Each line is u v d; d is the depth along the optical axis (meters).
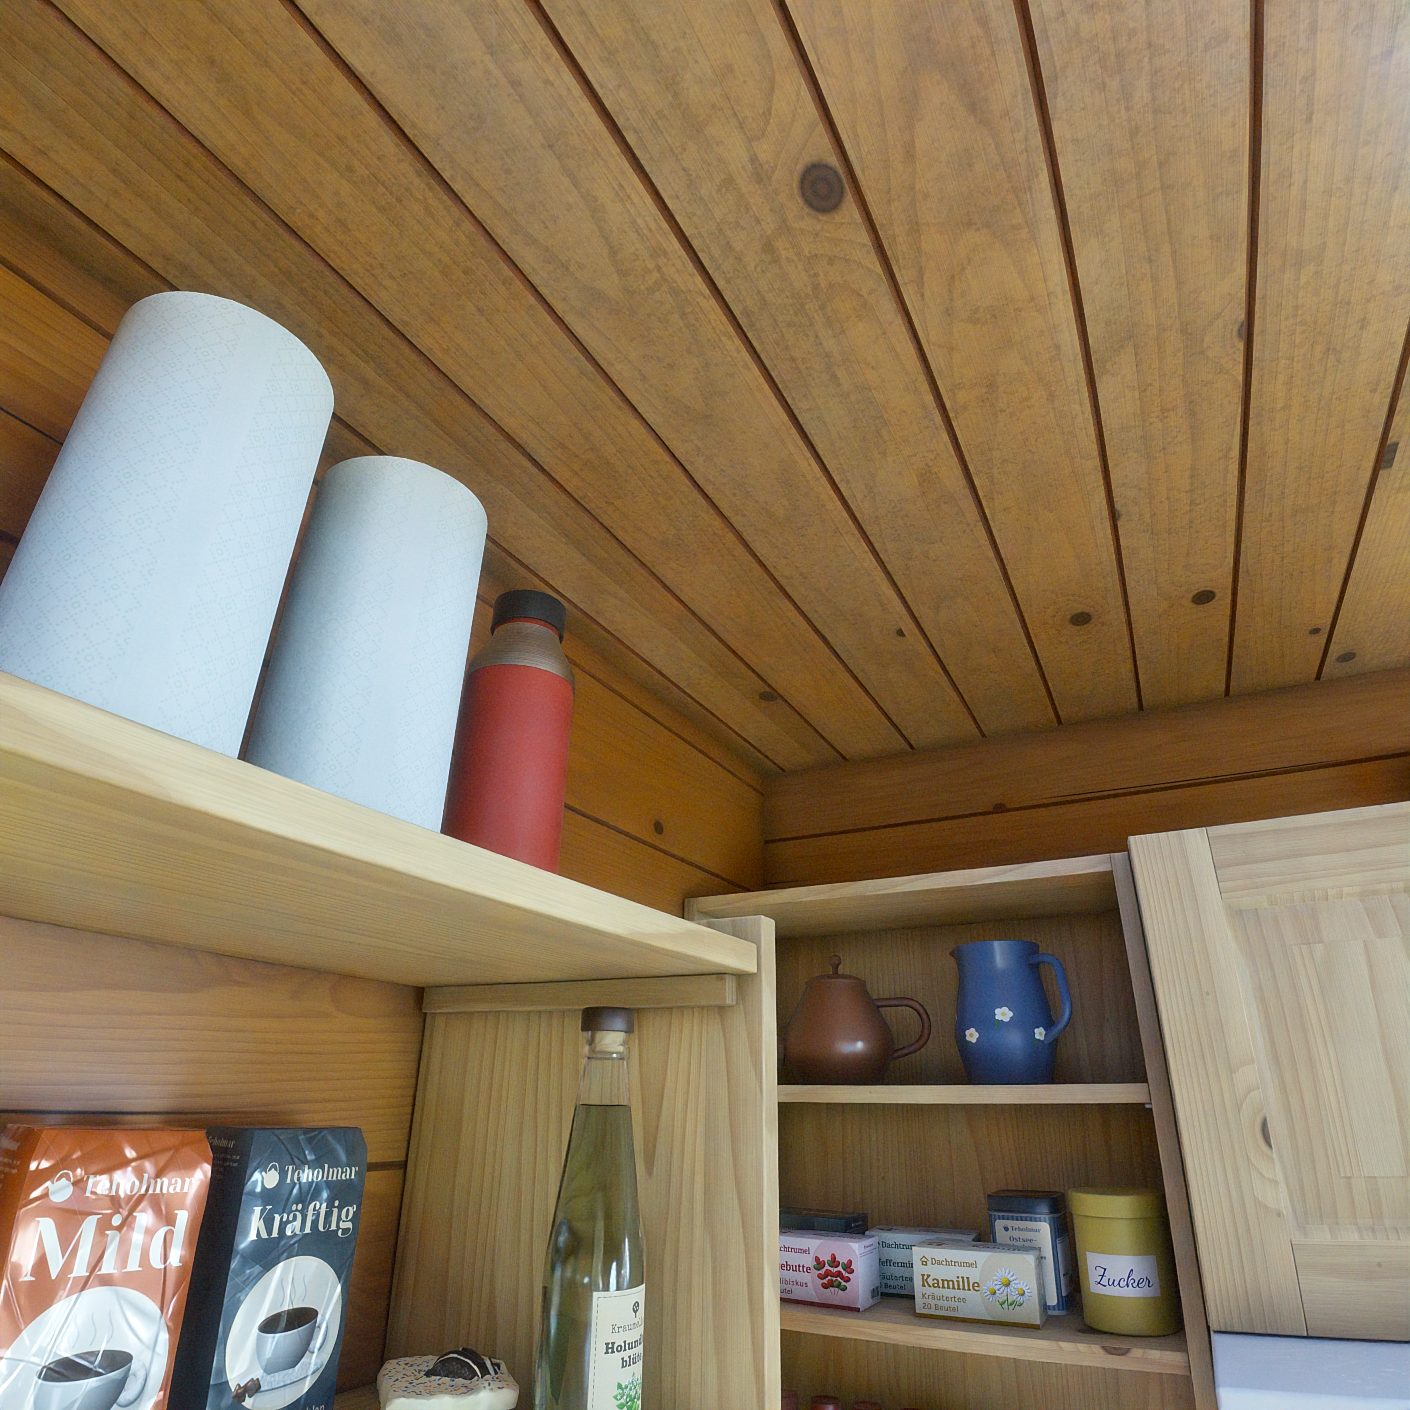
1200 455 0.697
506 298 0.570
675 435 0.691
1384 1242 0.608
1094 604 0.916
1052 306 0.567
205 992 0.534
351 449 0.709
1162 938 0.766
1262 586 0.875
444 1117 0.641
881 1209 1.066
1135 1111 0.976
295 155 0.476
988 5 0.402
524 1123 0.606
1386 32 0.400
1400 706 1.017
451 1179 0.617
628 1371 0.444
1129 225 0.510
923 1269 0.852
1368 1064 0.657
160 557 0.347
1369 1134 0.639
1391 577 0.853
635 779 1.060
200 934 0.469
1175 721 1.143
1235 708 1.112
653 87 0.443
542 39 0.421
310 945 0.493
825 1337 1.036
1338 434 0.667
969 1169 1.036
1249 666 1.041
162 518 0.353
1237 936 0.741
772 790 1.407
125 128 0.458
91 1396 0.340
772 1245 0.503
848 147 0.472
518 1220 0.578
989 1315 0.809
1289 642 0.983
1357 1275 0.608
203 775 0.251
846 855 1.300
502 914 0.387
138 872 0.328
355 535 0.486
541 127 0.464
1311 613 0.922
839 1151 1.118
